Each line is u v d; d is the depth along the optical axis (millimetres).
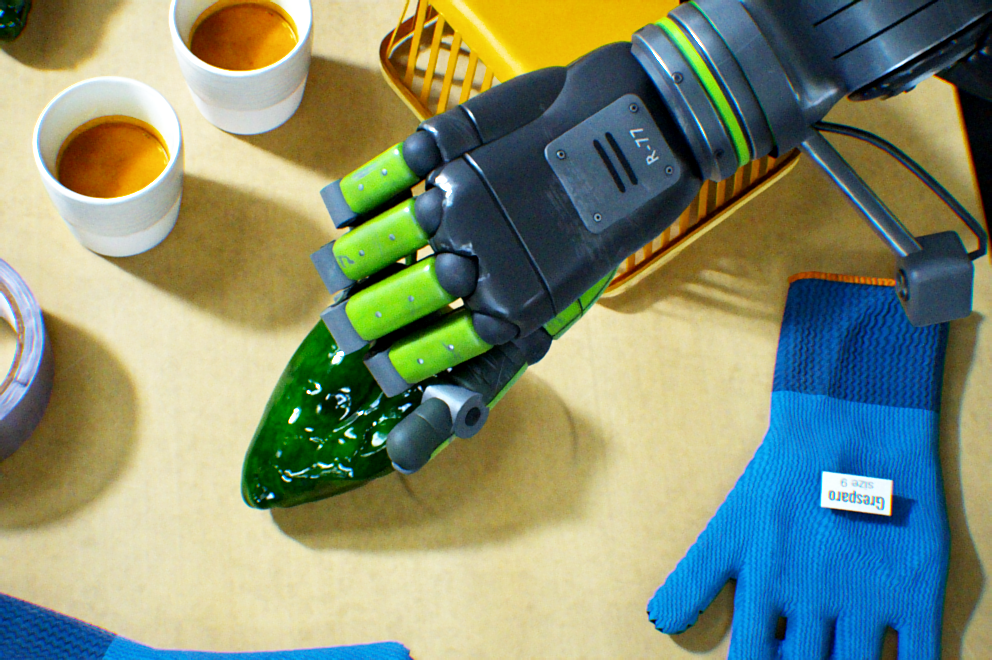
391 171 715
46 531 917
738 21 721
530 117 722
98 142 962
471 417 730
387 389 738
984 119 2043
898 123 1028
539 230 711
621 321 974
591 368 963
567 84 729
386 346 736
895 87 738
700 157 732
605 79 729
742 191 998
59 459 931
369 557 919
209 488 929
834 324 968
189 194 991
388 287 718
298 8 977
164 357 955
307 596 910
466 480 937
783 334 967
